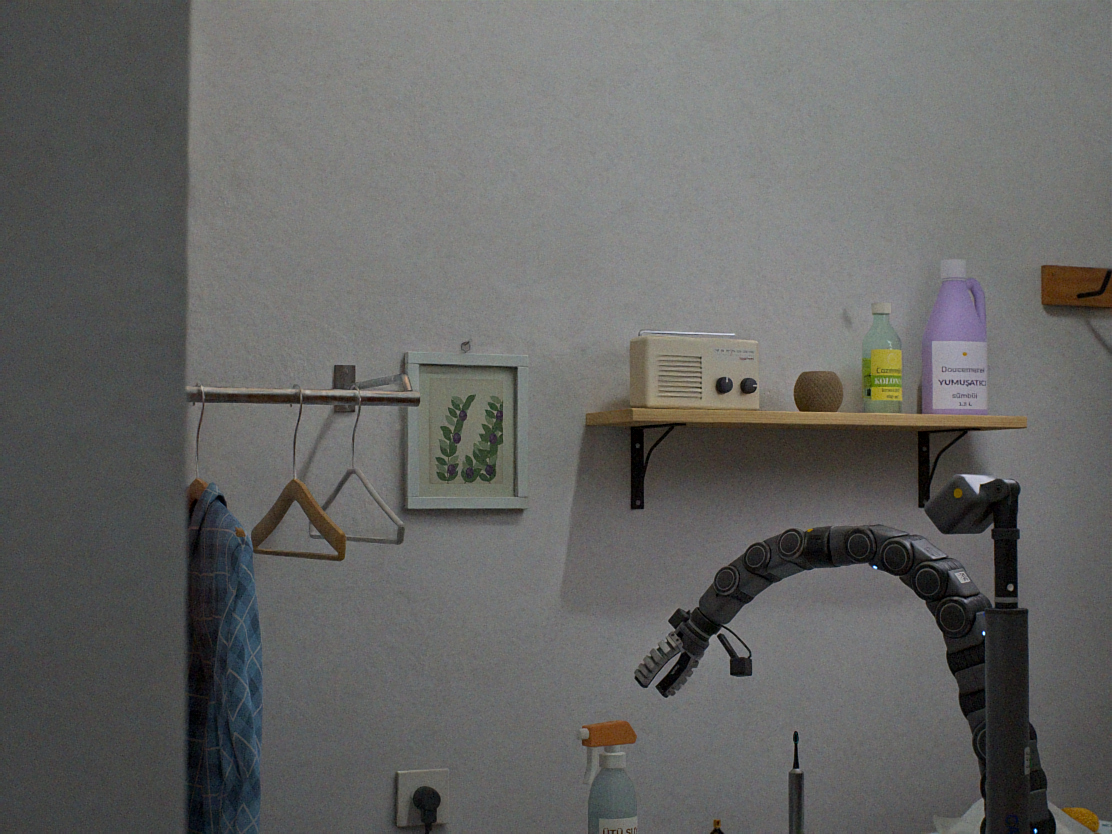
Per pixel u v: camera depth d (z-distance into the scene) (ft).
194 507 8.464
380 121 9.687
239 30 9.417
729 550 10.372
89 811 3.501
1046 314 11.279
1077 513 11.306
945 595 8.235
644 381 9.791
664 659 8.922
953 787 10.879
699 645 8.923
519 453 9.853
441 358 9.707
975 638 8.151
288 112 9.498
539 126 10.035
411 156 9.745
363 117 9.652
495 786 9.779
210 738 7.758
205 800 7.779
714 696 10.298
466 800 9.713
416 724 9.625
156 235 3.597
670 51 10.361
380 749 9.545
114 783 3.521
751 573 8.817
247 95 9.419
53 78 3.533
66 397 3.518
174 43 3.625
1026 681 7.750
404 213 9.717
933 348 10.579
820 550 8.613
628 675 10.102
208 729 7.766
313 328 9.502
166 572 3.577
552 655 9.935
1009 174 11.217
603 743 8.781
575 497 10.025
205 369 9.278
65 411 3.516
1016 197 11.229
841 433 10.684
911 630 10.811
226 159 9.363
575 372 10.056
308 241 9.511
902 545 8.347
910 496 10.847
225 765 7.524
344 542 7.828
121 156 3.577
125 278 3.570
